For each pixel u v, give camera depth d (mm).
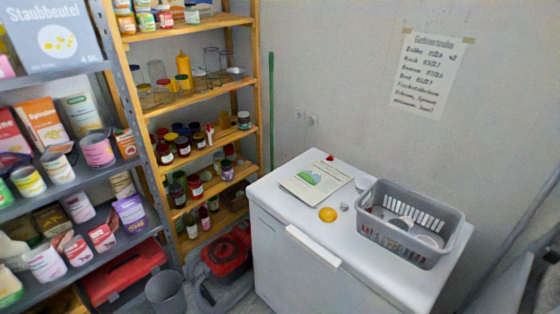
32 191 1057
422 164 1246
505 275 958
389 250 1002
